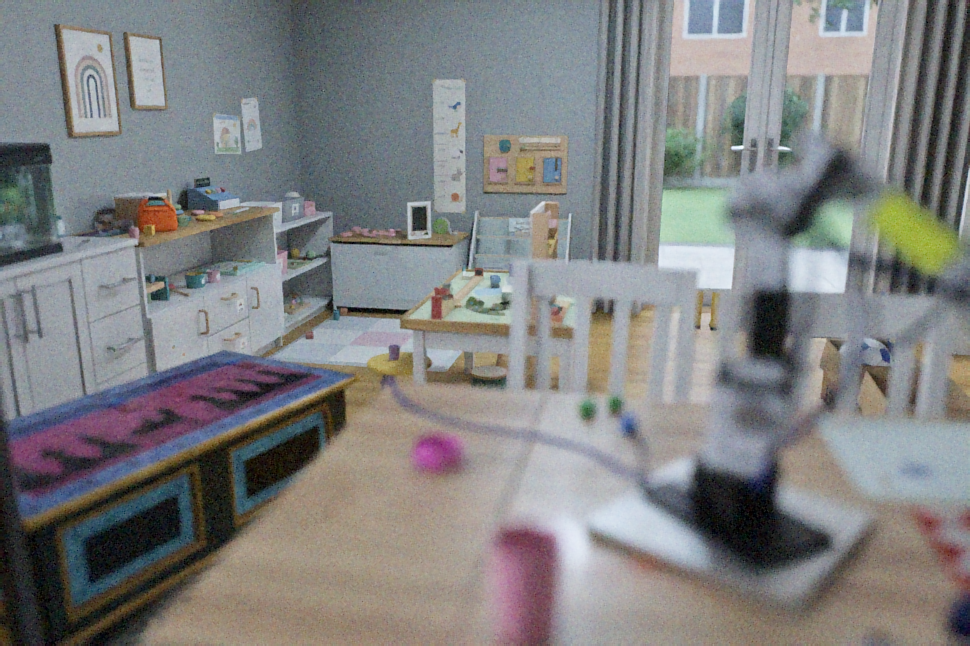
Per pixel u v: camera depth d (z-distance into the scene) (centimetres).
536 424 133.4
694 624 81.3
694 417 136.4
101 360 292.3
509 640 78.0
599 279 180.4
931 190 465.8
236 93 463.4
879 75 485.3
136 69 369.8
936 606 84.3
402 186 541.7
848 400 153.0
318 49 530.0
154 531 195.4
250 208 420.8
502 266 516.3
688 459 115.9
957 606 82.3
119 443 200.0
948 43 450.1
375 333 469.9
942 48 455.0
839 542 93.6
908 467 116.7
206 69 430.9
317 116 541.4
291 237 532.6
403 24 515.2
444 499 107.5
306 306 504.7
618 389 182.7
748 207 86.4
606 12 472.0
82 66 334.6
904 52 458.8
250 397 232.2
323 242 528.9
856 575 90.0
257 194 494.9
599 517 99.3
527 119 514.5
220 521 213.5
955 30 441.5
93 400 229.5
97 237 310.3
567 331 287.3
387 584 88.2
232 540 218.2
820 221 90.0
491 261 519.1
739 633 79.9
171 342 337.0
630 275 177.9
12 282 248.9
